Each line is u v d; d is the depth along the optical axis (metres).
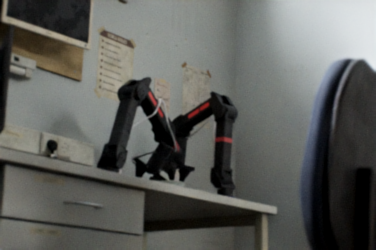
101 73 2.978
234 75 3.735
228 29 3.751
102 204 1.949
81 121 2.856
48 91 2.745
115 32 3.081
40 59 2.714
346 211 1.405
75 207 1.873
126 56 3.111
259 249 2.519
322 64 3.401
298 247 3.279
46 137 2.650
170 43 3.361
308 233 1.373
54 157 2.307
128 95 2.440
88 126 2.881
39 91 2.711
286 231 3.340
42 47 2.729
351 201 1.438
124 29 3.128
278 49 3.595
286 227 3.345
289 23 3.584
